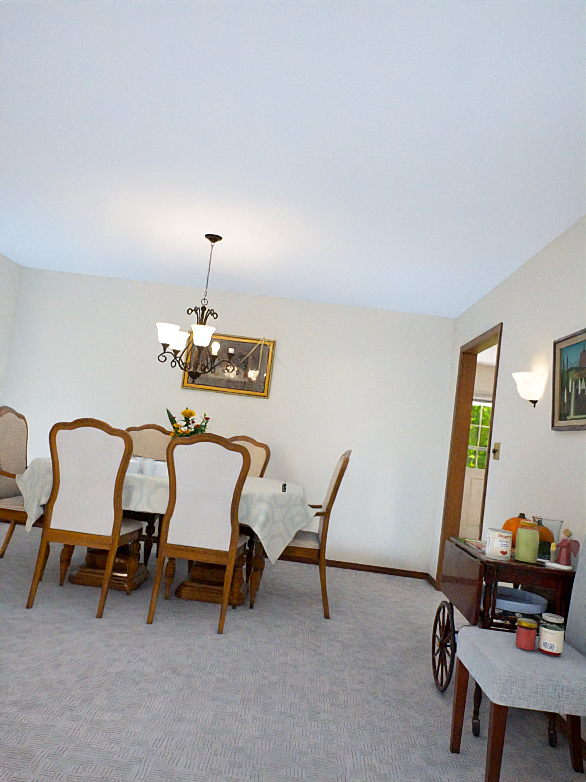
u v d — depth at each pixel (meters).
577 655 2.207
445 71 2.103
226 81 2.332
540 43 1.905
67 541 3.498
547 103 2.212
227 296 5.851
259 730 2.339
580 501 2.769
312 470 5.690
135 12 2.002
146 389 5.795
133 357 5.824
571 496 2.867
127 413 5.780
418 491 5.649
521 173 2.764
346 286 5.123
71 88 2.527
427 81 2.172
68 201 3.904
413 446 5.685
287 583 4.752
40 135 3.003
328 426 5.721
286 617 3.852
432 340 5.765
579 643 2.281
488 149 2.589
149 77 2.372
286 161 2.944
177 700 2.504
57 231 4.598
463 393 5.297
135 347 5.832
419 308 5.568
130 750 2.083
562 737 2.619
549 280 3.491
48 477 3.722
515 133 2.438
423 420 5.703
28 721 2.188
